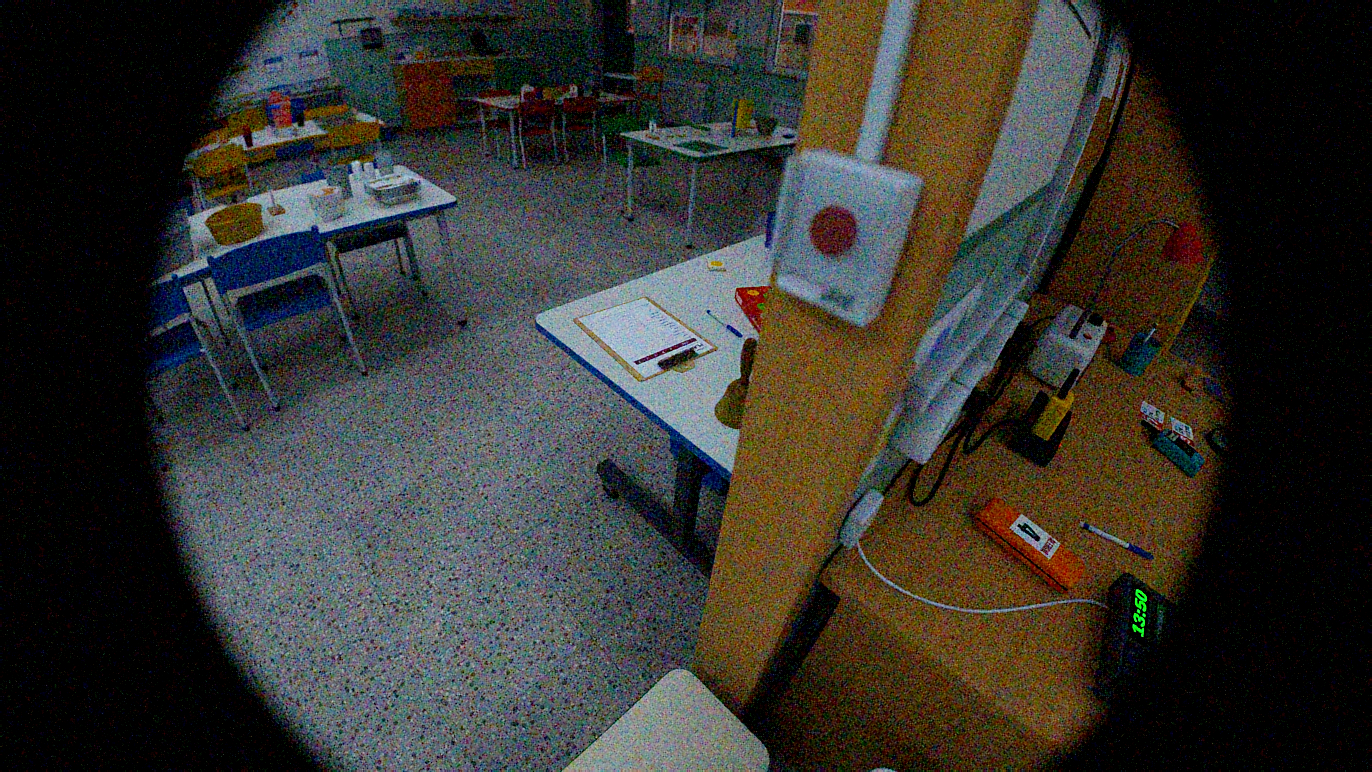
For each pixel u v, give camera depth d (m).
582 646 1.217
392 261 2.894
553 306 2.595
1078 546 0.698
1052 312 1.383
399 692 1.063
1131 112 1.199
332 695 1.022
